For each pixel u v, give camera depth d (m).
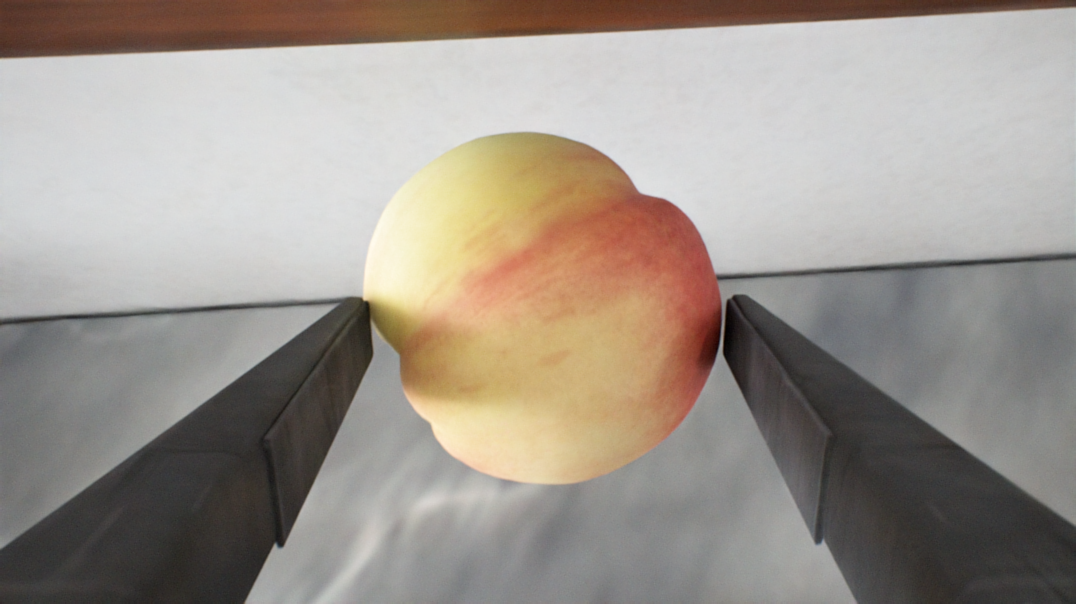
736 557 0.337
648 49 0.225
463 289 0.150
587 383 0.150
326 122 0.247
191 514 0.094
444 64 0.225
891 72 0.245
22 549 0.086
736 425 0.358
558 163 0.164
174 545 0.088
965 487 0.097
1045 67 0.248
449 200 0.162
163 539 0.088
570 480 0.171
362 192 0.290
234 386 0.128
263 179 0.277
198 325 0.371
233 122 0.244
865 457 0.105
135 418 0.355
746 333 0.157
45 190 0.274
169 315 0.373
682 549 0.337
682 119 0.260
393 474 0.347
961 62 0.243
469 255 0.152
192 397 0.359
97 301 0.368
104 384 0.360
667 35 0.220
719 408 0.360
